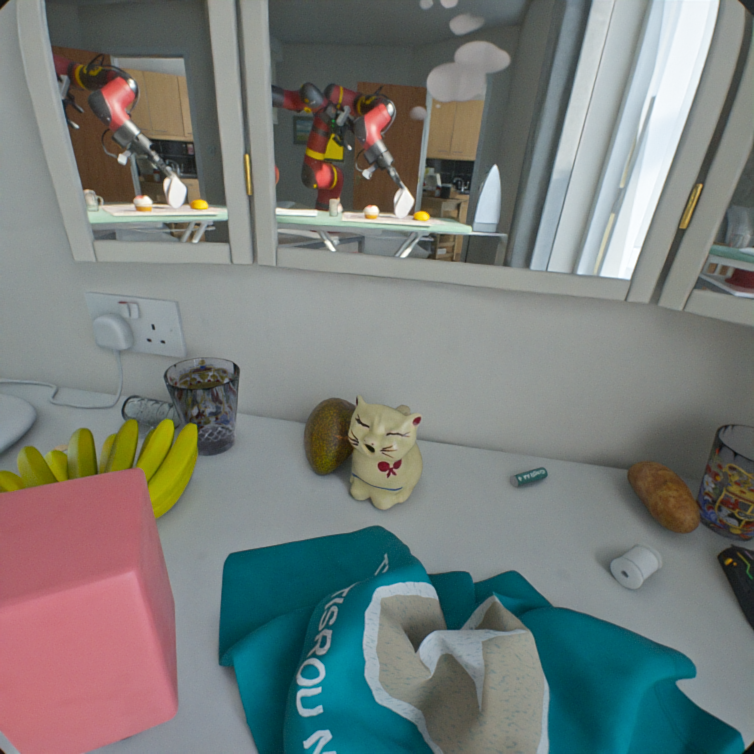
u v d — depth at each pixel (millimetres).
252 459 516
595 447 556
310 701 250
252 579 363
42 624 161
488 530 434
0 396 555
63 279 576
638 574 367
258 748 257
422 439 598
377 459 418
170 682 215
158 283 554
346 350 552
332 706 257
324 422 478
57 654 171
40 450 506
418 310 510
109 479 218
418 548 408
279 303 537
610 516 463
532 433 563
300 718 240
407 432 412
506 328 502
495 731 226
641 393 511
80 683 184
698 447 531
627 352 490
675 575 396
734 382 485
